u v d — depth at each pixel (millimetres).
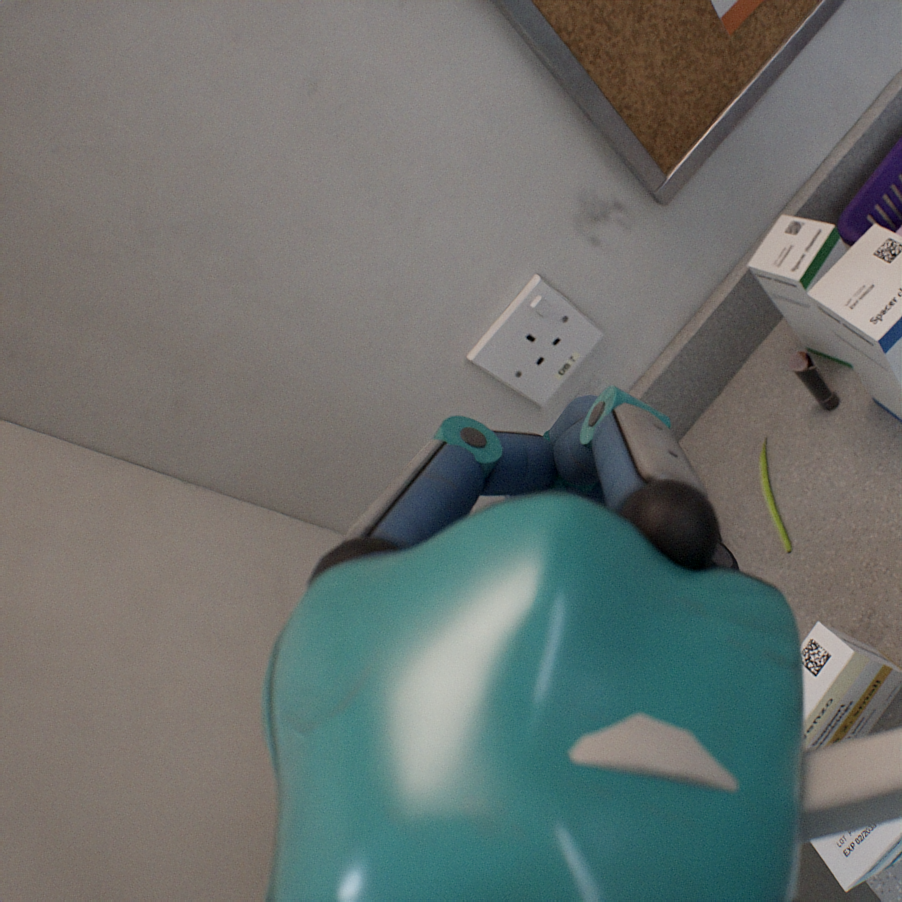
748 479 589
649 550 82
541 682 63
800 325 568
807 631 489
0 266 304
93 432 362
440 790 56
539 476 142
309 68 344
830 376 594
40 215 304
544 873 52
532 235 475
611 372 585
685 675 72
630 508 93
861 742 80
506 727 60
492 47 395
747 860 62
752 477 588
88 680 251
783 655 83
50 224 308
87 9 281
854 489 526
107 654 267
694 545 88
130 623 288
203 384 387
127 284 339
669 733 66
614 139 458
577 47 416
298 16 330
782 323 659
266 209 364
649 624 74
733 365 652
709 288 608
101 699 248
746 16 478
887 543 488
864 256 418
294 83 343
